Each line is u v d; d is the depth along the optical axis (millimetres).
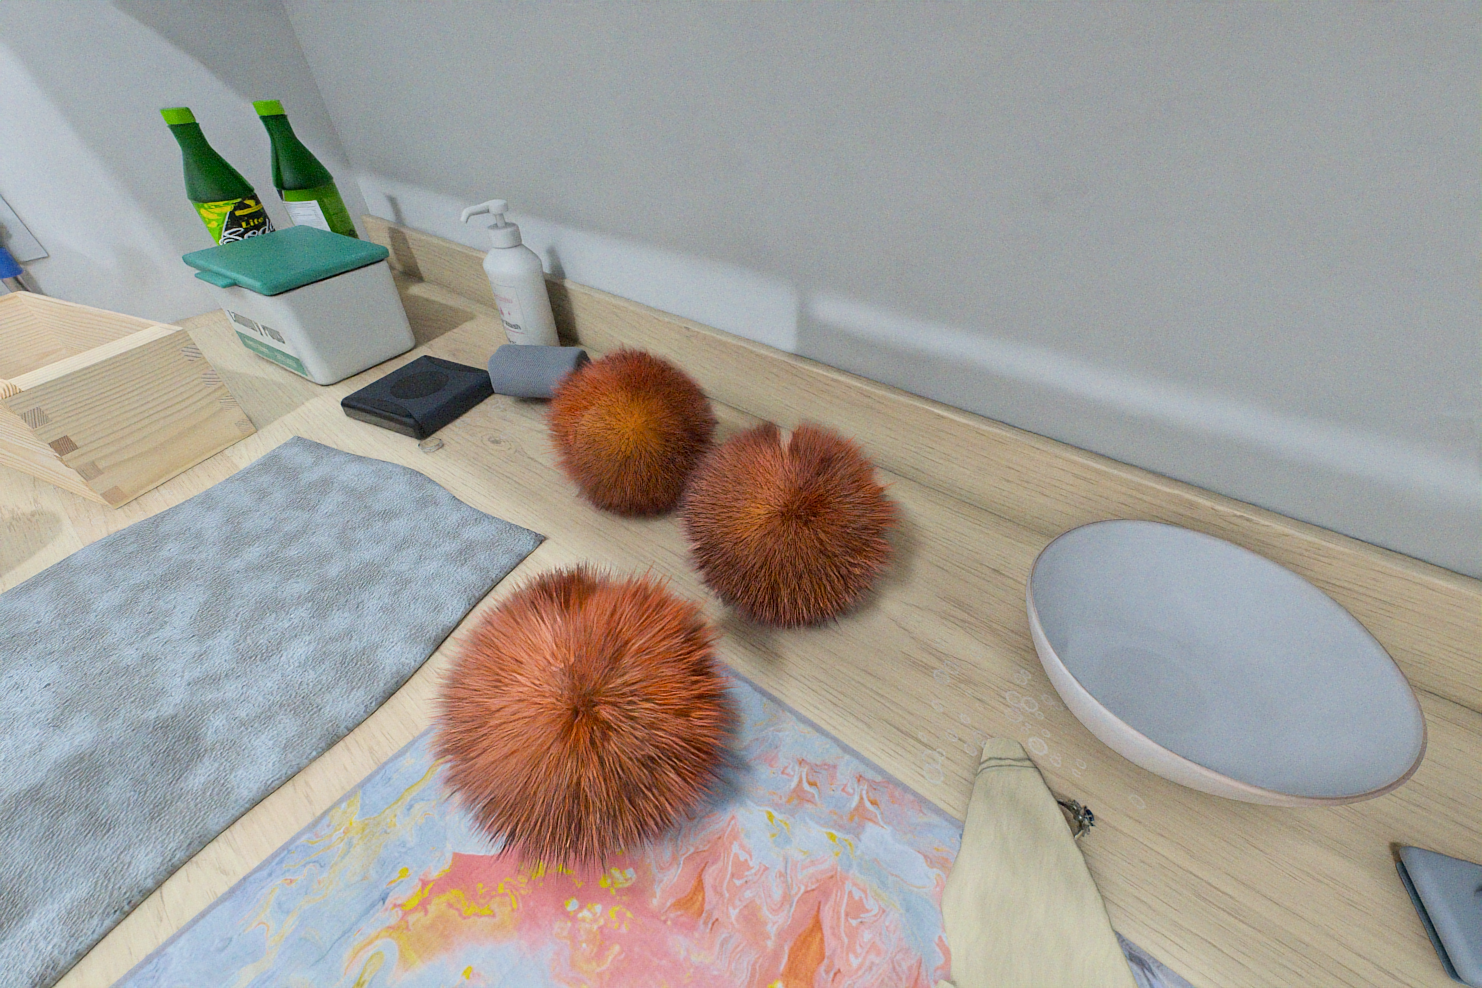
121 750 301
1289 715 285
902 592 375
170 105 668
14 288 610
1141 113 275
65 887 253
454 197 697
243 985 229
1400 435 278
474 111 587
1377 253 252
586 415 405
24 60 579
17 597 382
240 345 683
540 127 539
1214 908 242
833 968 229
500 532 420
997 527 419
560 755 205
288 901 251
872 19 324
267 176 759
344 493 458
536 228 627
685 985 226
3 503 466
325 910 248
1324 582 317
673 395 389
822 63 353
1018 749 291
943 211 355
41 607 375
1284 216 263
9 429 427
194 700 323
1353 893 245
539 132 543
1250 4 237
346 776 292
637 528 427
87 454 433
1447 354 255
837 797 278
